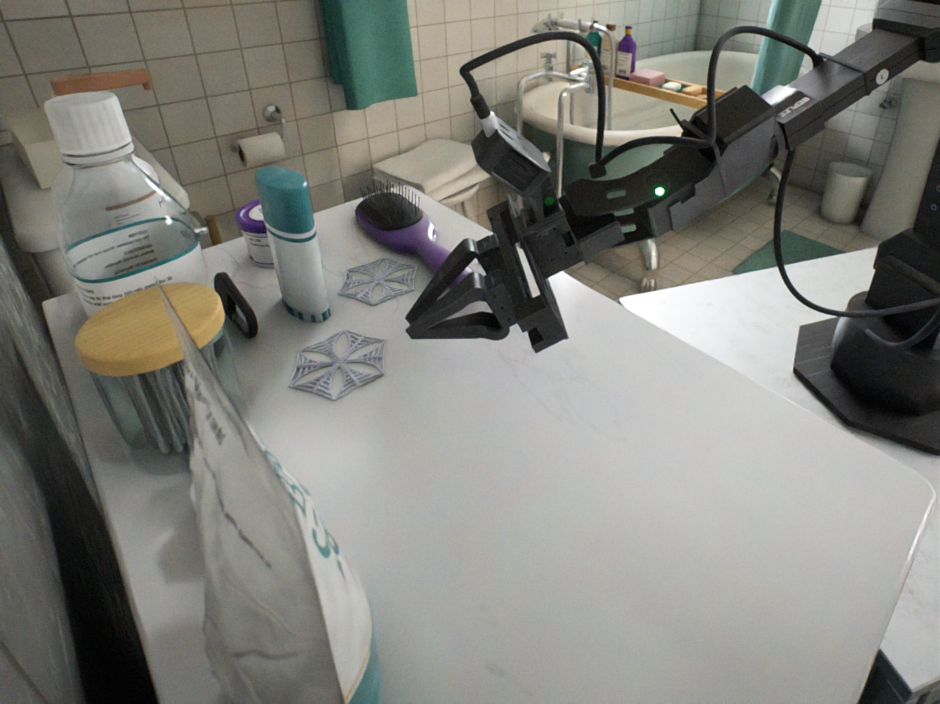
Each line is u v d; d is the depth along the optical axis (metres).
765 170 2.597
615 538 0.316
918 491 0.346
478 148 0.377
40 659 0.224
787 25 2.114
